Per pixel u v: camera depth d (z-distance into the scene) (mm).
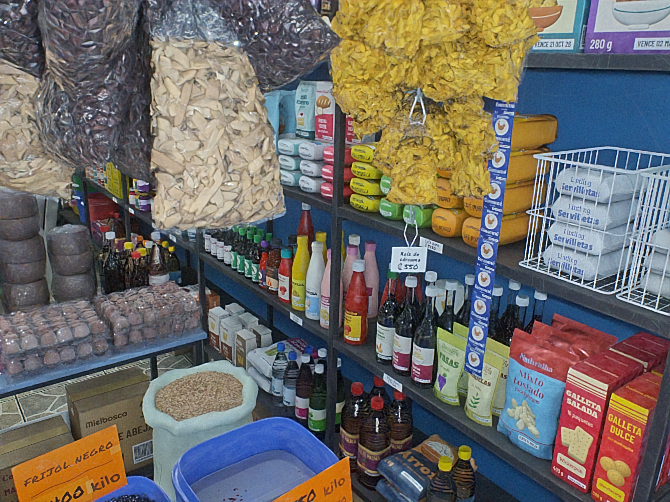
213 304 2864
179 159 519
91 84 492
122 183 3376
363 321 1772
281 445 1557
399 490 1720
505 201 1301
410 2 759
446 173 1354
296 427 1517
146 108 664
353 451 1891
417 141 848
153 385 1690
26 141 630
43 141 571
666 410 1001
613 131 1409
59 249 2019
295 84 2487
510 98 802
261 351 2407
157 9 565
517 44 784
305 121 1913
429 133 863
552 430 1261
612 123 1408
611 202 1106
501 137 1153
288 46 626
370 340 1824
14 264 1935
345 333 1793
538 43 1105
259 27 618
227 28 630
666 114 1306
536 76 1553
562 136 1521
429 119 866
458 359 1449
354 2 762
